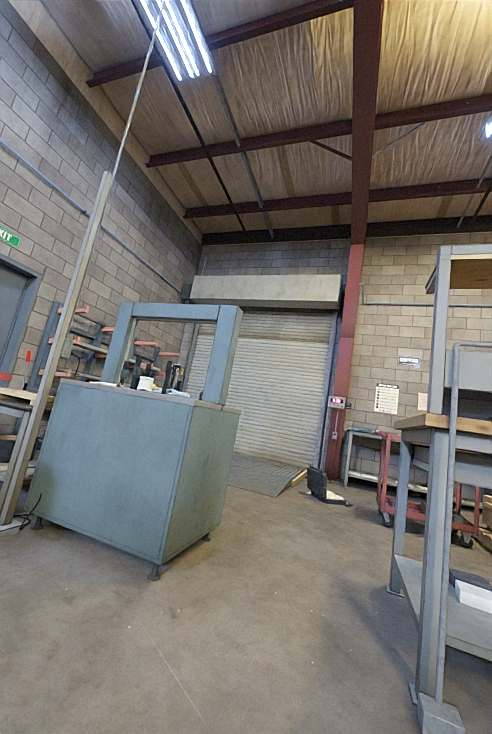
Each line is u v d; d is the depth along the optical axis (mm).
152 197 5238
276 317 5902
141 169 4928
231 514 2261
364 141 3363
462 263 1102
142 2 2696
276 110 3975
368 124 3181
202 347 6258
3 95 3056
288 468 4564
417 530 2681
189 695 787
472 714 876
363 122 3171
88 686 765
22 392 1836
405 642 1143
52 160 3579
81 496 1429
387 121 3764
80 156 3906
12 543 1362
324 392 5158
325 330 5526
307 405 5253
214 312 1734
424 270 5219
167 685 804
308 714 791
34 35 3263
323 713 800
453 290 4996
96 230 1822
